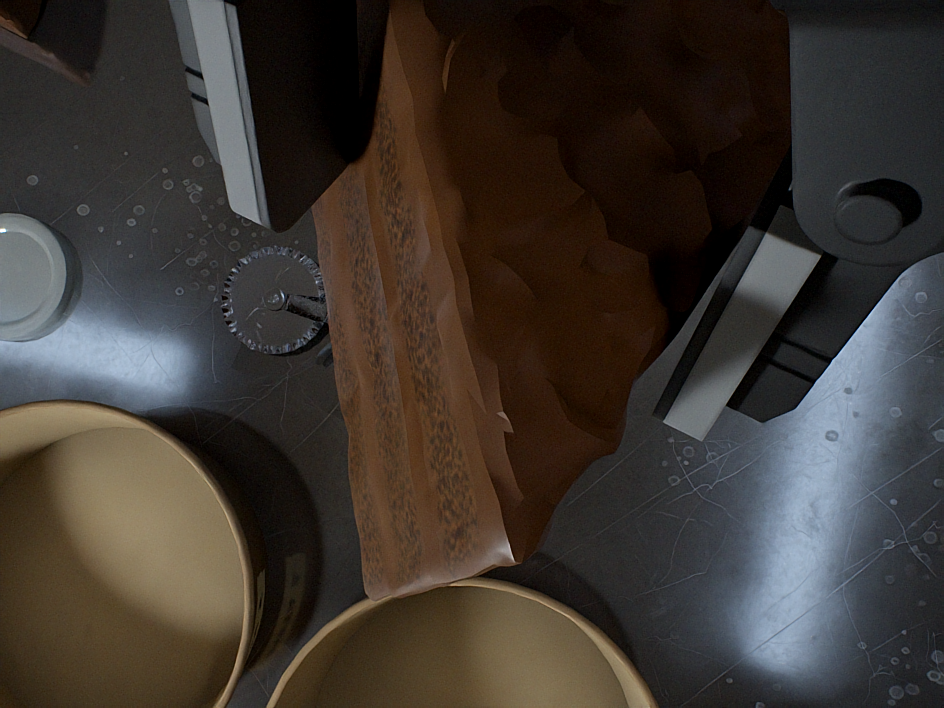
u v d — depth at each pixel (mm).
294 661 371
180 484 438
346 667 423
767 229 77
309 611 437
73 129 469
